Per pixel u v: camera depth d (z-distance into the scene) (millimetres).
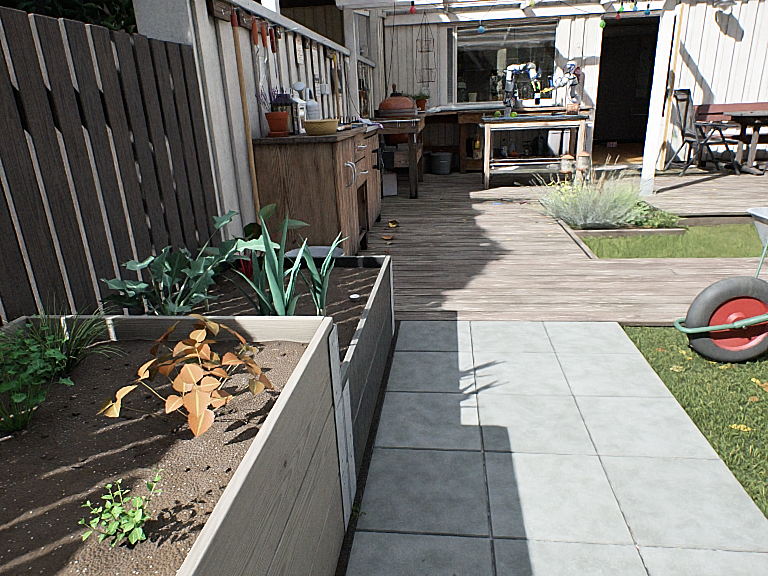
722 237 4511
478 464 1617
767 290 2065
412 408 1929
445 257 3777
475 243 4116
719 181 6416
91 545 678
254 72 3029
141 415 980
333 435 1244
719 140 6934
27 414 939
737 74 7698
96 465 827
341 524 1332
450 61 8132
